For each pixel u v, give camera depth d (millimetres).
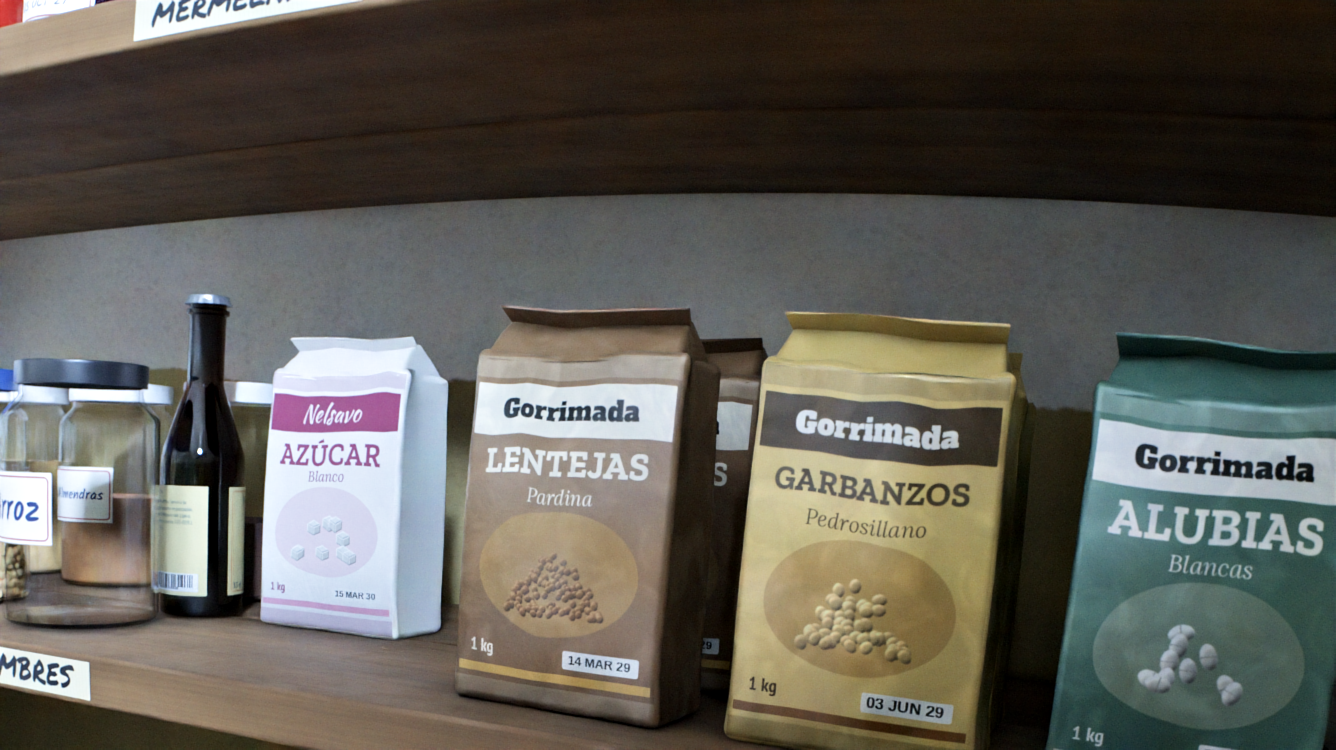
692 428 542
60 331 1096
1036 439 784
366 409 723
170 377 1052
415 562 755
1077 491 781
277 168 798
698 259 848
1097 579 464
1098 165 642
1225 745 454
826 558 500
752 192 804
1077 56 481
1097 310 751
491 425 551
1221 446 437
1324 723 438
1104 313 750
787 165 723
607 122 658
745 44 514
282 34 525
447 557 975
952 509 479
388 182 835
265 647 692
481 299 919
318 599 760
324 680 605
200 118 670
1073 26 449
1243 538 437
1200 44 446
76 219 985
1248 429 432
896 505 485
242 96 626
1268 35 426
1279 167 592
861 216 797
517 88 602
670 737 536
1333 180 597
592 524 536
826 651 508
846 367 489
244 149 747
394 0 484
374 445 724
